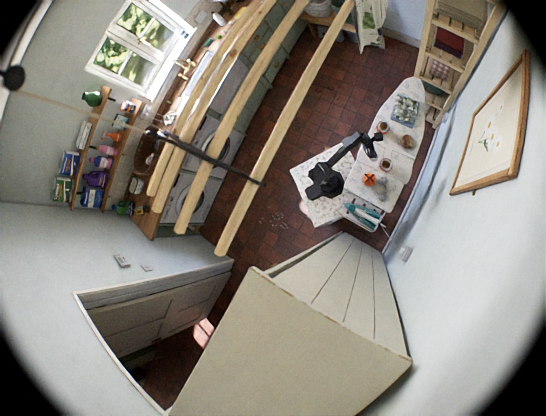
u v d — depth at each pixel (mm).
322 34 2579
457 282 470
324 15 2173
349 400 437
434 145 1927
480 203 532
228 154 2853
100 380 659
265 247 2746
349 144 1218
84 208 1968
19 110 972
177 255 2305
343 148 1250
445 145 1400
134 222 2401
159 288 1787
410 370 409
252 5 606
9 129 947
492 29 573
